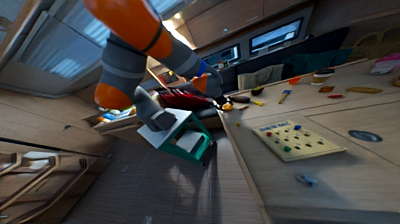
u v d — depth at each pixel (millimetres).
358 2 732
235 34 1140
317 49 929
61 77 1144
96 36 767
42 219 858
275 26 1093
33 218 835
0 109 1090
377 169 211
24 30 675
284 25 1064
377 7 673
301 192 221
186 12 718
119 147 1750
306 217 202
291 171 258
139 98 481
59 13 620
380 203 177
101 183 1168
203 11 764
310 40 888
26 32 695
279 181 249
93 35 755
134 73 320
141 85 1731
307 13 1009
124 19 164
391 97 327
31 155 1101
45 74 1078
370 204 180
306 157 262
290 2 721
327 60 640
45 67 979
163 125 535
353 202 188
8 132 1077
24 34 697
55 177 1058
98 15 160
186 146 869
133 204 834
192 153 835
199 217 624
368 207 178
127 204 852
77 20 660
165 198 786
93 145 1679
